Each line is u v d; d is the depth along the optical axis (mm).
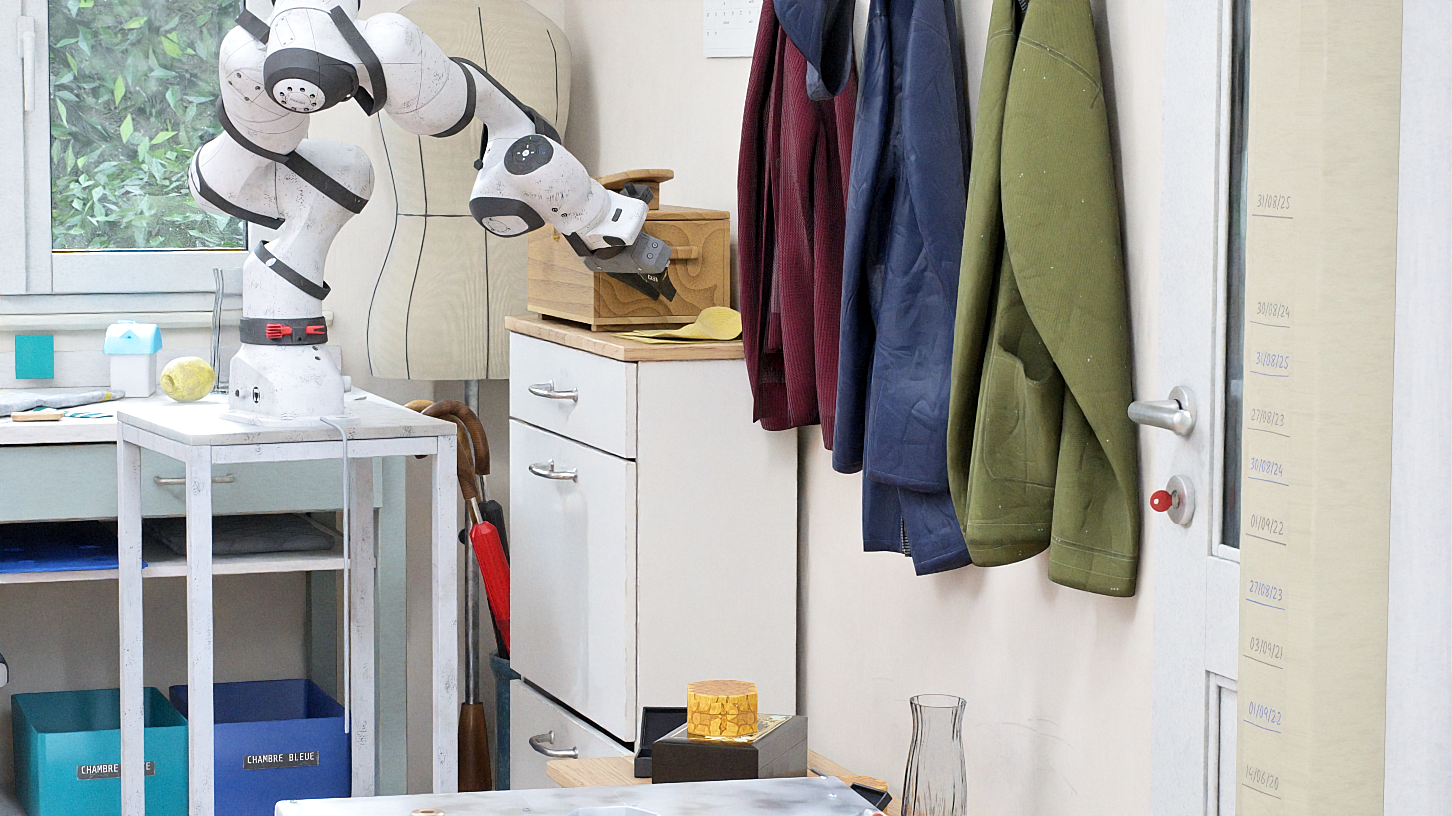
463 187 5514
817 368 4458
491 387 5839
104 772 5204
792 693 4717
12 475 4993
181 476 5074
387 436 4597
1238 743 2086
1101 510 3710
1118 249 3679
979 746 4144
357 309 5751
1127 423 3663
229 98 4489
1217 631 3489
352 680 5000
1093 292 3658
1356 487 1998
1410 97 1996
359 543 4964
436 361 5530
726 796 2628
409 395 5794
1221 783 3518
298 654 5774
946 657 4238
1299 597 2005
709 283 4887
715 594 4666
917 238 4084
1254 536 2049
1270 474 2030
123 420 4785
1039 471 3742
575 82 5766
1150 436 3664
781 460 4679
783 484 4683
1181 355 3551
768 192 4518
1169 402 3532
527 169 4553
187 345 5663
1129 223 3700
